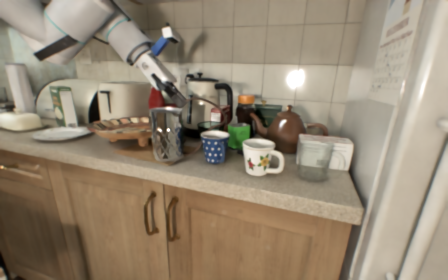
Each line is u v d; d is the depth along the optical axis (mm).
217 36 1019
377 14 603
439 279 398
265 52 972
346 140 615
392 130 410
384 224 402
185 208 623
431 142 343
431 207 317
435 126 335
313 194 481
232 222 592
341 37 867
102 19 544
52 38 525
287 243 551
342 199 465
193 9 1019
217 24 1004
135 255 761
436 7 306
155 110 630
